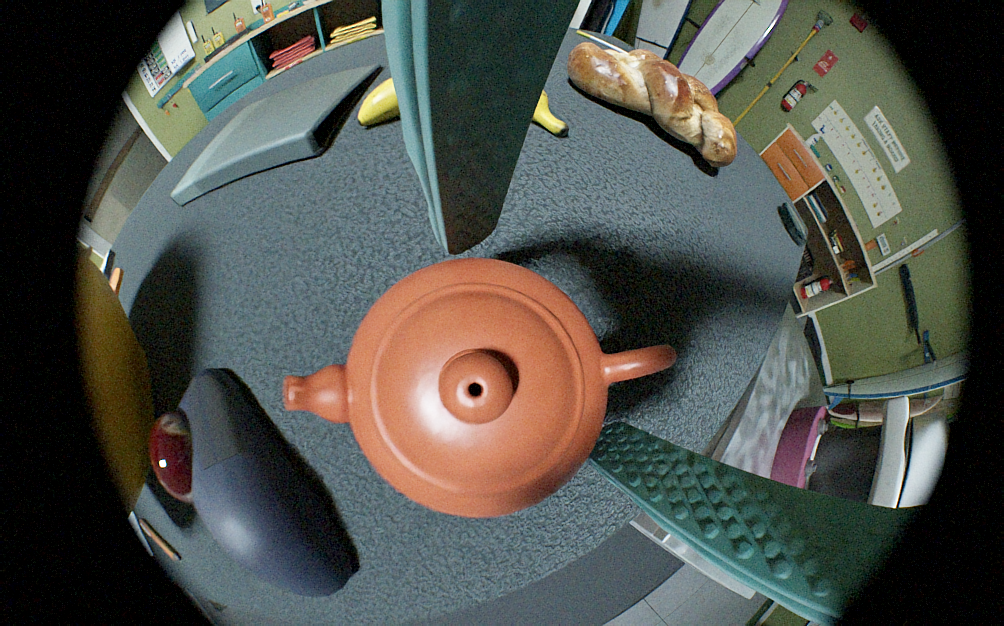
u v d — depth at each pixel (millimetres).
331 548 53
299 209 112
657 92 159
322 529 56
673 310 136
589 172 159
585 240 138
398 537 73
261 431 66
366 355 52
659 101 163
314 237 110
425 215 126
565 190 148
